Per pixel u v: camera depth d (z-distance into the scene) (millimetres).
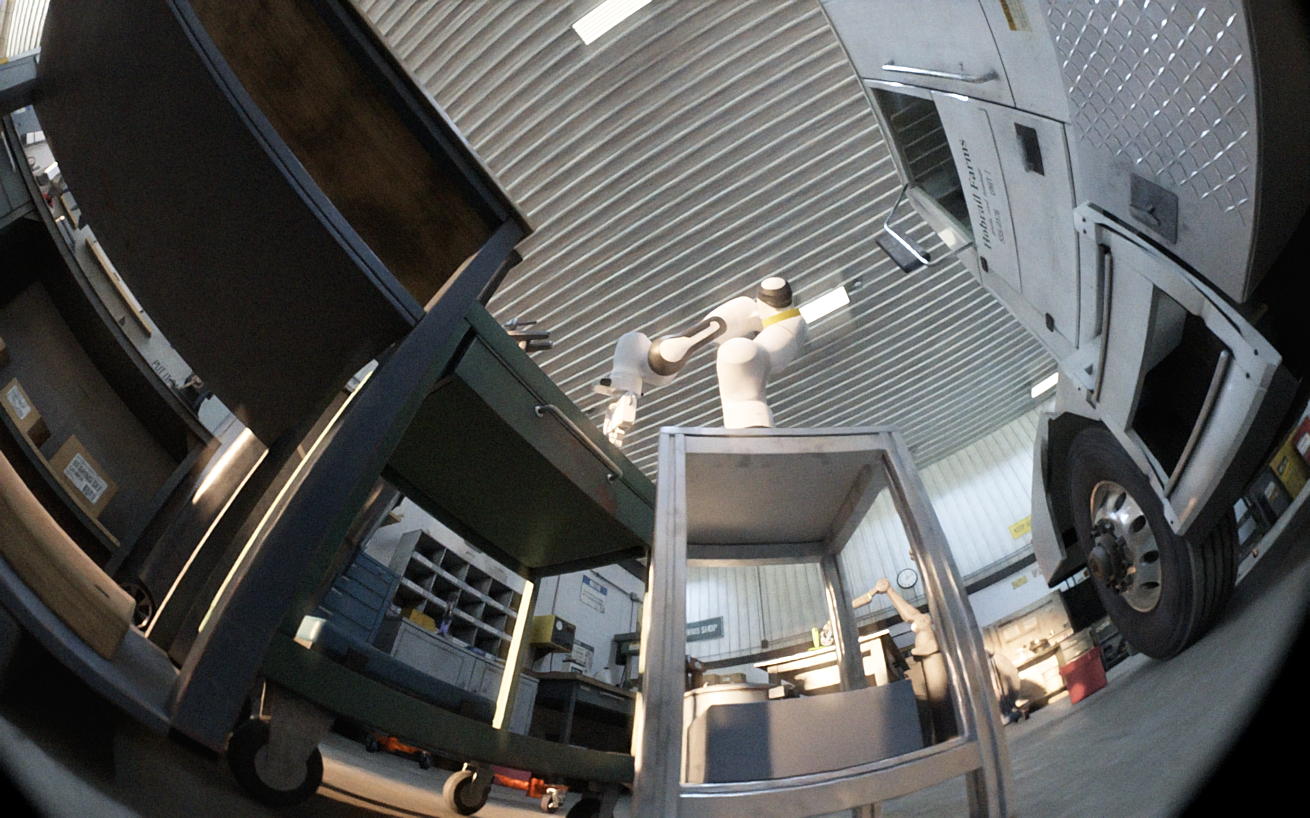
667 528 531
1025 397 6475
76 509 750
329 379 509
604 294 6308
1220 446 269
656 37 4441
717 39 4397
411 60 4795
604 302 6381
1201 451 333
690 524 811
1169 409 599
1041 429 1287
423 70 4861
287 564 225
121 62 288
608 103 4935
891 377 6545
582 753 468
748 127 4891
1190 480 364
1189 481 368
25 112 974
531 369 894
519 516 940
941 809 300
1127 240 524
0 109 216
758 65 4463
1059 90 696
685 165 5234
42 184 960
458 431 803
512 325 1189
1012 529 5305
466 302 542
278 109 668
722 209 5472
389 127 681
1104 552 771
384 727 306
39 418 777
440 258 809
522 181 5556
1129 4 260
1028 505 5370
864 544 7285
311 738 252
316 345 480
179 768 117
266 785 177
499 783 1421
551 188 5570
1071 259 974
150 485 1444
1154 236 442
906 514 522
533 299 6483
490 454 827
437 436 820
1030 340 5787
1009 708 2163
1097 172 567
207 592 746
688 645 7794
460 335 760
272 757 204
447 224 770
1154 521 551
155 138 345
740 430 673
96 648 93
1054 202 957
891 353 6302
